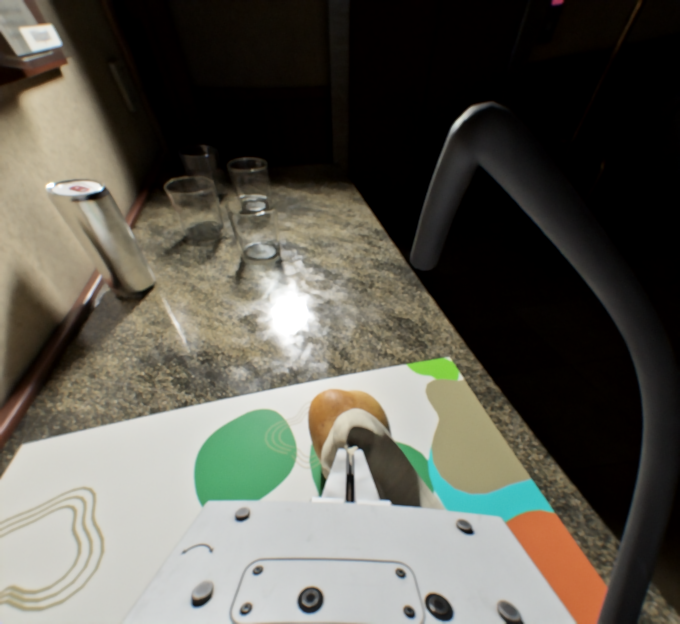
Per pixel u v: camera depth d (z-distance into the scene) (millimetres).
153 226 689
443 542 136
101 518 292
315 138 2029
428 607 110
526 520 285
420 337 442
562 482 310
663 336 60
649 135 2166
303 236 662
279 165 2076
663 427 72
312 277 553
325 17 1737
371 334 448
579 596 255
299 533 137
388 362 410
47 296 449
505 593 118
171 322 471
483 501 293
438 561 127
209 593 112
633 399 1452
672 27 2175
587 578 262
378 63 1850
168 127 2740
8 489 314
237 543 133
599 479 1216
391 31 1789
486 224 2652
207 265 582
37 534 288
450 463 315
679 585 1036
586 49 2116
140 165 843
